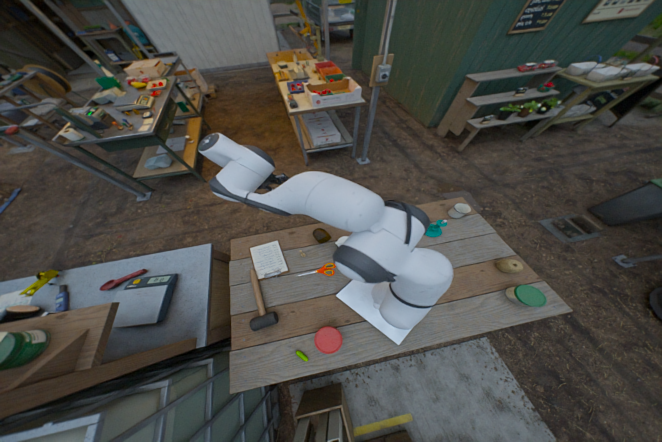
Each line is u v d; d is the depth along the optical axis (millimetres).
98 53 4572
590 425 1103
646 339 1317
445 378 1245
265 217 2072
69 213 2236
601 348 1302
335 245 1014
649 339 1318
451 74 2225
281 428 1152
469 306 818
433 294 353
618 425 1098
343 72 4346
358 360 729
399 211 341
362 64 4158
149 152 2441
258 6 3841
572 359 1275
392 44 3038
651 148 2427
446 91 2369
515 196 2083
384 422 1143
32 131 3100
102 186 2483
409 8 2507
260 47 4439
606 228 1816
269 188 764
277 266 957
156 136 1776
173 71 2751
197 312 810
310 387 1250
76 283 909
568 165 2320
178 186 2419
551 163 2352
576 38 2082
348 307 837
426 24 2337
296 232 1071
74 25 4387
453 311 810
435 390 1214
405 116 3130
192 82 3574
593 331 1357
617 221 1756
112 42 4752
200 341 749
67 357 412
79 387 406
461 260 936
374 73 1505
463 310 810
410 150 2620
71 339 434
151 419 477
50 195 2429
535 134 2587
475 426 1117
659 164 2260
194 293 857
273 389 1199
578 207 1965
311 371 716
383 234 319
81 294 877
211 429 642
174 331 773
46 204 2340
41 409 529
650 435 1070
